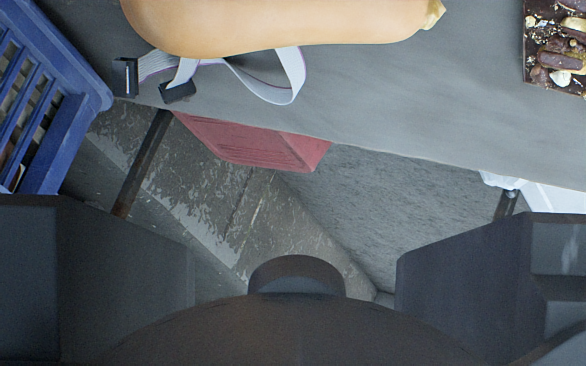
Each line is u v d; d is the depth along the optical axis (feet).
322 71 1.817
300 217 10.052
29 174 1.977
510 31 1.533
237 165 9.040
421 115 1.851
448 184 8.666
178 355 0.306
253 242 9.464
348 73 1.796
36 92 1.988
